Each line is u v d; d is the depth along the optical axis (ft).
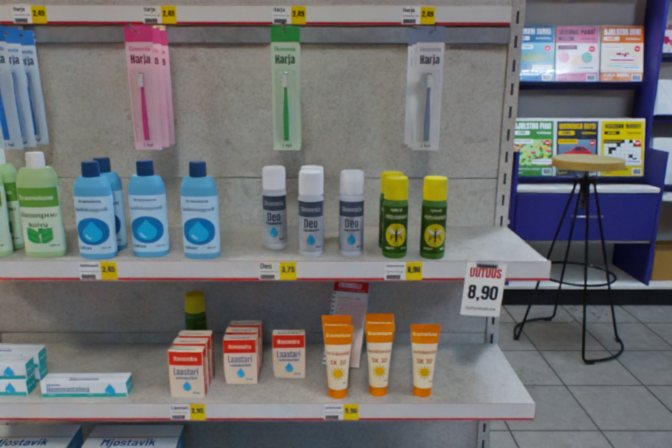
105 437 4.419
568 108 10.233
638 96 10.027
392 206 3.611
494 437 6.304
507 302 9.973
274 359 4.176
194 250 3.673
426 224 3.643
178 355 3.888
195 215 3.614
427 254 3.683
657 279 10.025
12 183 3.796
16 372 3.950
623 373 7.674
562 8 9.808
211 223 3.637
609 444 6.181
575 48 9.774
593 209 9.455
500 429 6.448
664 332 8.918
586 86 9.907
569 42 9.770
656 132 10.337
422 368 3.920
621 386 7.349
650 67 9.655
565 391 7.232
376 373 3.939
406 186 3.603
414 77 3.894
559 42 9.772
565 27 9.759
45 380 3.957
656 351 8.295
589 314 9.601
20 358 4.011
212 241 3.668
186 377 3.925
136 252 3.728
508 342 8.579
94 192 3.572
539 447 6.132
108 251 3.680
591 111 10.245
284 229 3.891
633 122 9.730
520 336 8.779
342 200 3.652
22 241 3.907
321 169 3.809
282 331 4.177
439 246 3.663
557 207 9.448
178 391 3.956
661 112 9.684
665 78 10.097
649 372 7.700
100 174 3.736
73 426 4.559
